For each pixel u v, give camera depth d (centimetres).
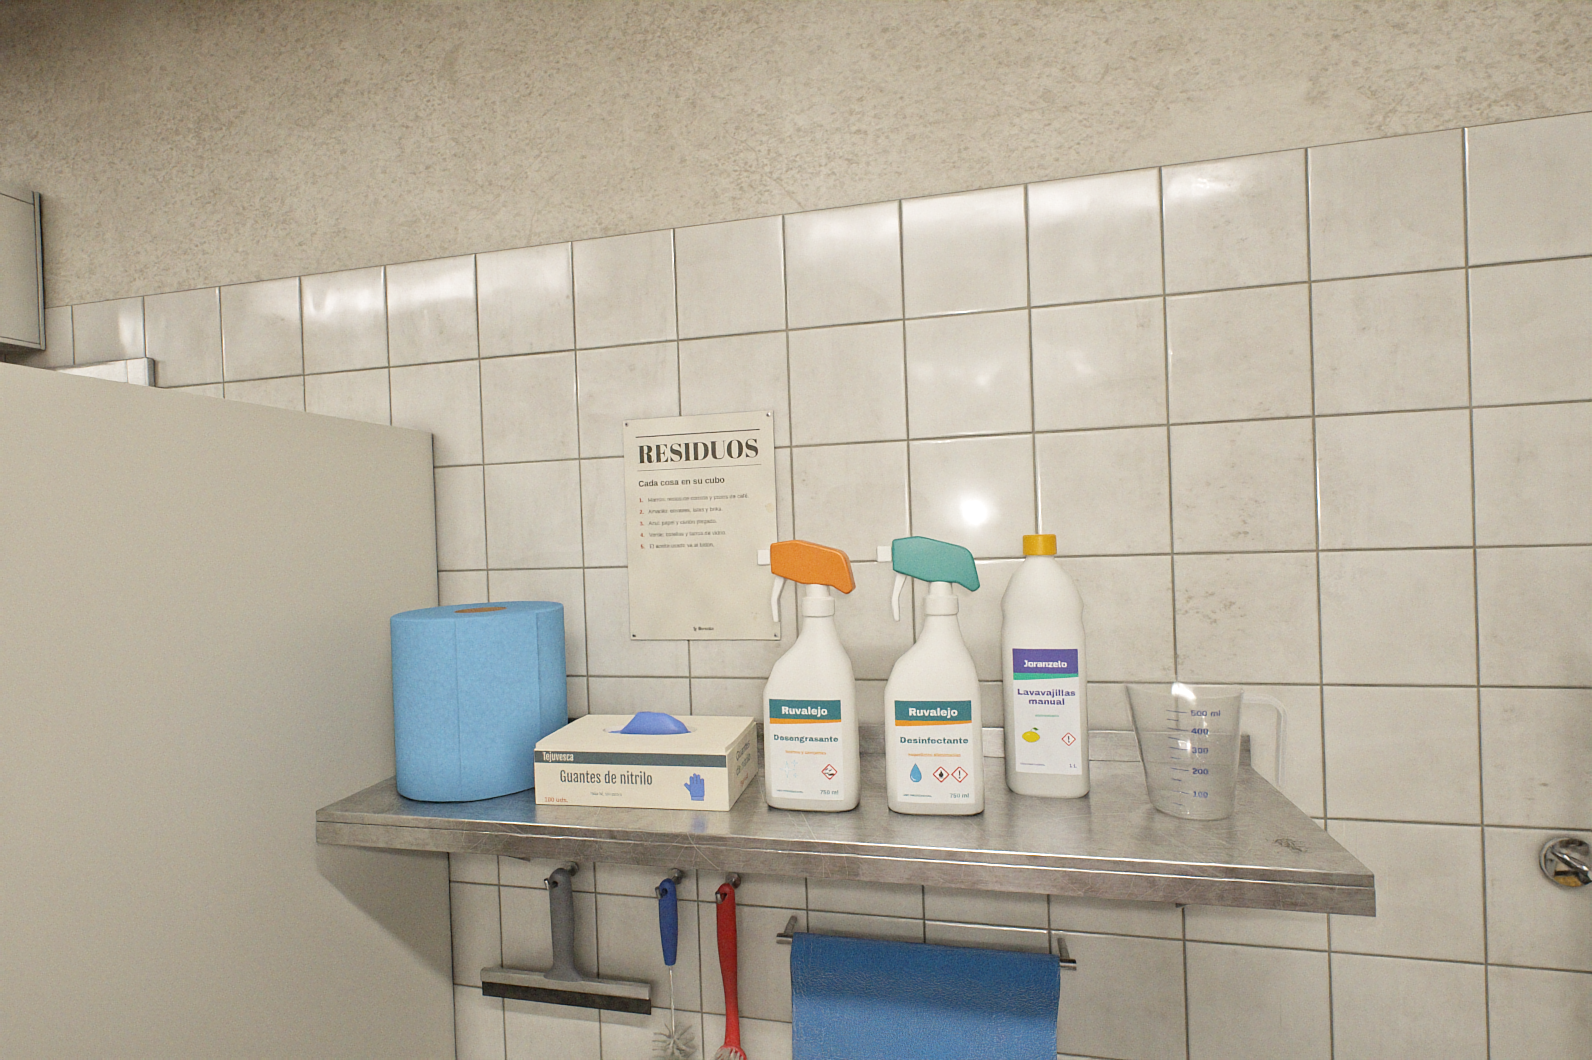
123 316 116.7
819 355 92.9
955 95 89.1
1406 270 79.2
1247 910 83.3
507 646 81.2
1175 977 85.0
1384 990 80.5
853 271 91.8
